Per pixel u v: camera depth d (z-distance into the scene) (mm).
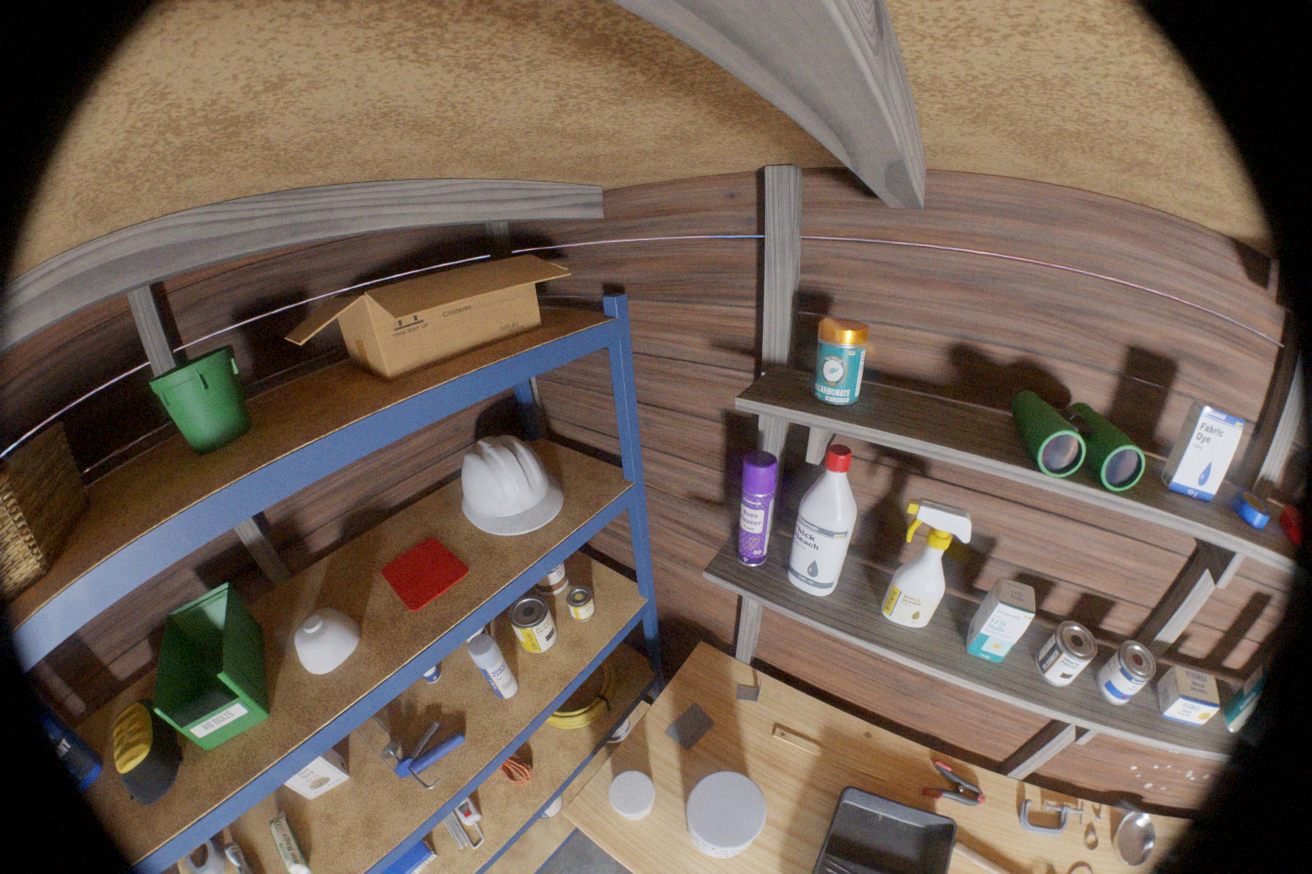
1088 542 445
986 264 419
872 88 106
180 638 447
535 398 1169
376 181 390
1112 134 146
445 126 270
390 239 762
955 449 387
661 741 890
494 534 815
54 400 290
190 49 65
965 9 97
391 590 683
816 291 586
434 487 1016
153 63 56
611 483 947
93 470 373
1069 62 98
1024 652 468
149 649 469
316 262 654
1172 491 261
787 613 631
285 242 333
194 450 392
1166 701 283
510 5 124
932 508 476
